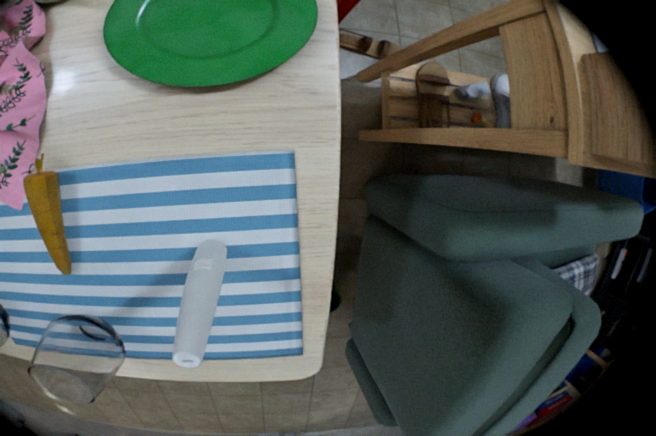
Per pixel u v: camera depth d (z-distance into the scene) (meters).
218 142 0.258
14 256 0.266
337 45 0.241
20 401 1.296
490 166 1.072
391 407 0.620
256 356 0.326
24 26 0.195
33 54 0.210
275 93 0.250
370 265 0.853
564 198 0.532
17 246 0.264
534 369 0.357
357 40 0.885
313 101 0.255
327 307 0.315
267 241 0.285
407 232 0.647
